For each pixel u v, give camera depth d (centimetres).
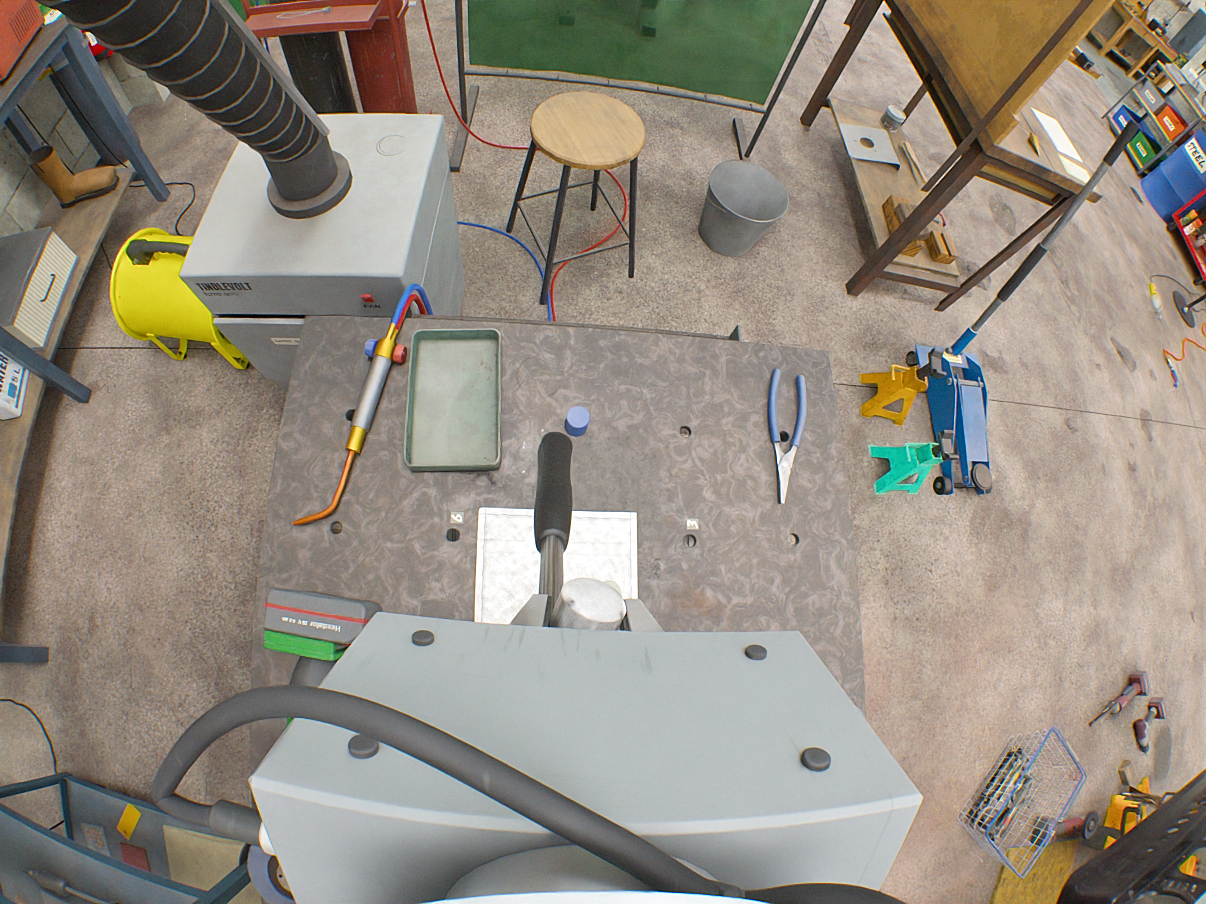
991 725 151.7
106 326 141.6
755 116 228.5
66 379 120.2
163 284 113.9
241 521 133.5
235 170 86.9
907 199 199.8
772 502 71.8
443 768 7.1
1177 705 168.3
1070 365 218.1
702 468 71.6
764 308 189.1
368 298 90.5
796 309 191.8
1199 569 198.4
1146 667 171.5
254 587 128.6
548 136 124.0
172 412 138.5
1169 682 171.5
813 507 72.6
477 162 189.6
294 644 49.0
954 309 210.5
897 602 161.1
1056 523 184.8
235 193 85.2
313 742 8.5
